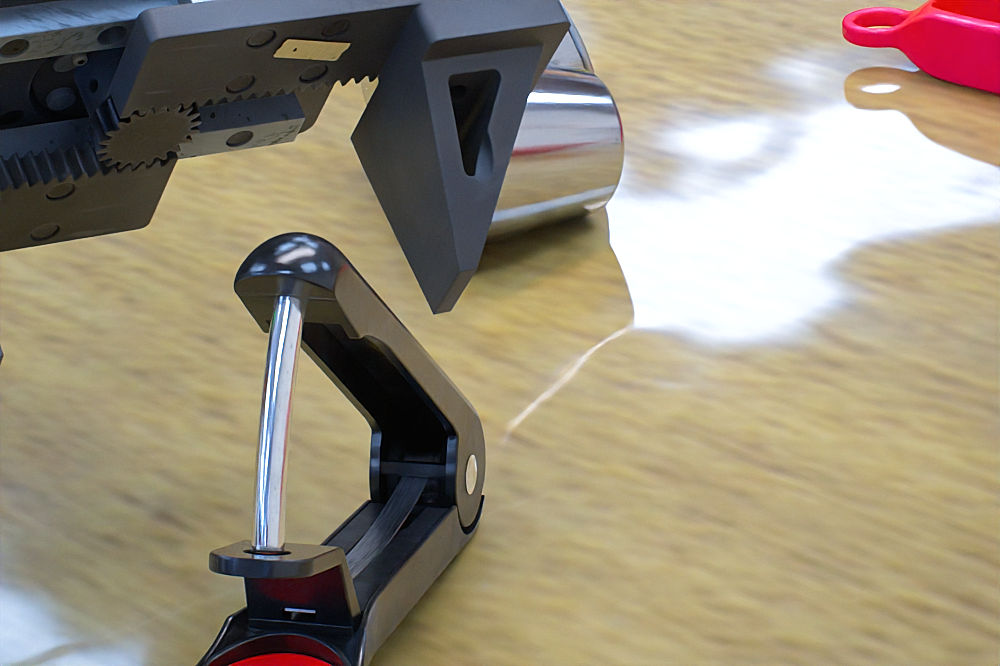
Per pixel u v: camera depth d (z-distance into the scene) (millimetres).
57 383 658
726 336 653
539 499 594
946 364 632
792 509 582
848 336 648
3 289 706
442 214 559
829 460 599
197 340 672
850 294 667
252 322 679
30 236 576
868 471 593
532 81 568
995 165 726
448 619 555
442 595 563
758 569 563
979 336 643
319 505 599
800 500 585
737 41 816
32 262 719
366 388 560
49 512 605
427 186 563
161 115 556
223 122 592
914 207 707
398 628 554
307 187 747
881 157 736
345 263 491
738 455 604
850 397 623
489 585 565
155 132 561
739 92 782
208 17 538
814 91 779
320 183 749
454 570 571
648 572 565
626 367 644
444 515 560
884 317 655
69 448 629
